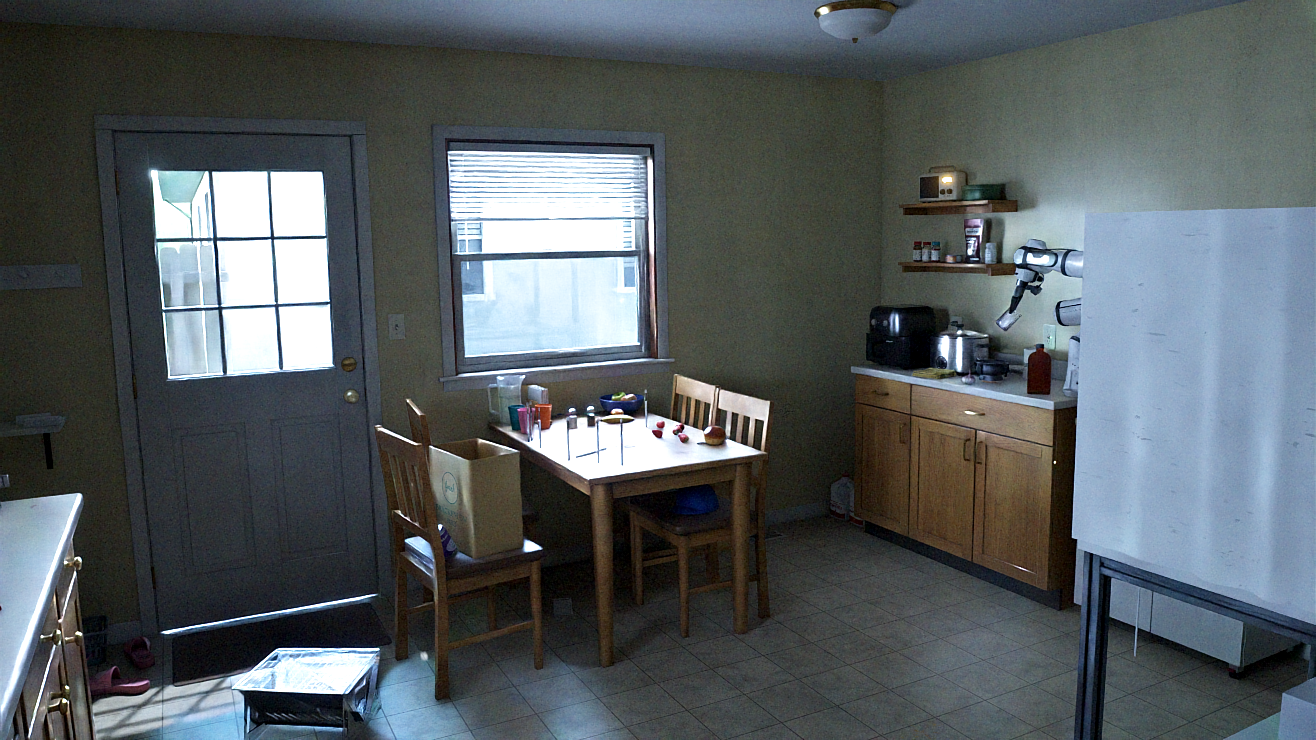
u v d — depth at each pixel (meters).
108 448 3.704
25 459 3.573
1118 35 3.952
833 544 4.900
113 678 3.414
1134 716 3.080
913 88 5.071
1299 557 1.719
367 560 4.234
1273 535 1.745
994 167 4.618
